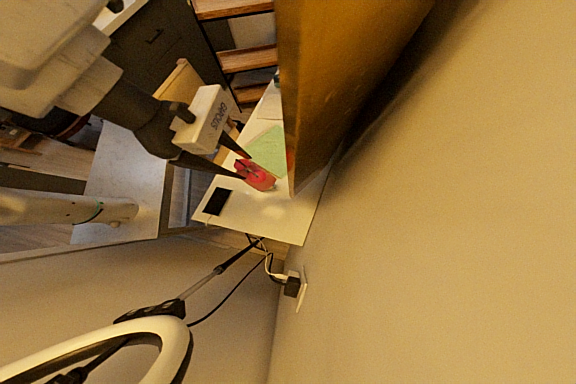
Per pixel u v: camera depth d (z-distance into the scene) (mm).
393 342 87
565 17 68
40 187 1117
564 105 58
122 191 643
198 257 891
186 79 636
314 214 591
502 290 55
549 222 51
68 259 587
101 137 722
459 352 60
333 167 584
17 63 65
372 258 136
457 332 63
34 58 68
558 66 64
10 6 63
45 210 396
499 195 67
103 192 642
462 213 78
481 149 81
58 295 418
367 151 264
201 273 715
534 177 58
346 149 465
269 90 764
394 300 97
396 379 78
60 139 1200
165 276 624
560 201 51
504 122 76
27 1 67
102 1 86
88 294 445
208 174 1451
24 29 66
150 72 999
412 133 151
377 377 89
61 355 197
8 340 293
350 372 110
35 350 287
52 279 469
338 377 120
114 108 123
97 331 221
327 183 575
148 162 682
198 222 1320
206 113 135
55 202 414
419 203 108
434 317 73
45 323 339
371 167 219
